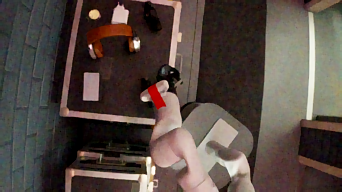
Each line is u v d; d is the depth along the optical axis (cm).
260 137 140.9
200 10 138.6
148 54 77.8
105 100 75.7
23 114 59.1
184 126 104.5
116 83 76.3
